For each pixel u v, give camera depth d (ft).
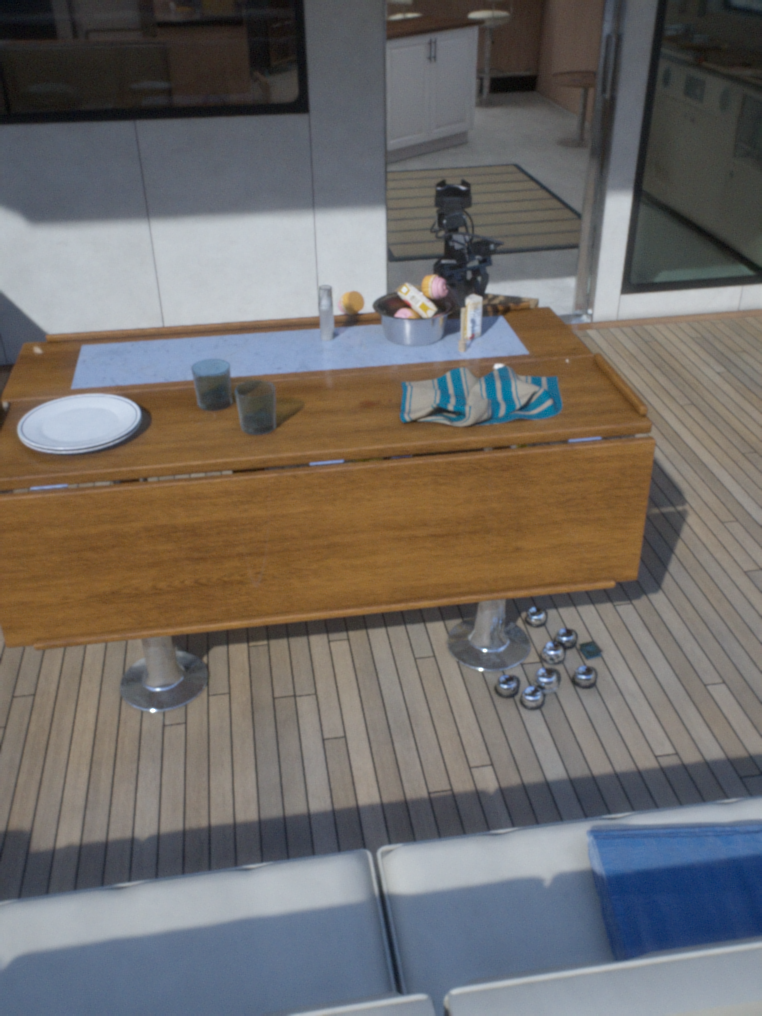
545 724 7.624
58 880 6.496
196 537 6.601
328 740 7.512
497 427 6.784
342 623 8.710
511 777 7.175
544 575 7.214
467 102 24.454
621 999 3.025
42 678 8.162
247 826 6.835
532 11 29.823
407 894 4.599
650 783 7.115
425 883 4.634
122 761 7.366
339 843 6.702
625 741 7.464
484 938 4.393
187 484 6.394
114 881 6.479
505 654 8.263
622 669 8.149
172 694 7.911
